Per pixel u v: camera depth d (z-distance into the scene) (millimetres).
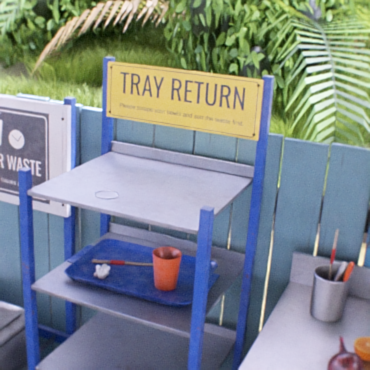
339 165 1569
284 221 1677
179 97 1619
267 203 1684
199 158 1665
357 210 1580
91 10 8321
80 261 1618
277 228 1692
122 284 1536
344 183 1576
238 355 1774
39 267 2112
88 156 1892
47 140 1843
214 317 1862
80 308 2092
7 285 2209
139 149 1736
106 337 1753
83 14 7483
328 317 1448
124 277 1573
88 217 1958
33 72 7633
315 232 1647
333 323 1446
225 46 6881
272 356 1304
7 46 8923
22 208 1444
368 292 1561
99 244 1721
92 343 1718
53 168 1863
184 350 1714
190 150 1739
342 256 1633
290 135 5960
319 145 1577
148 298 1459
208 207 1250
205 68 7028
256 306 1789
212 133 1696
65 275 1569
